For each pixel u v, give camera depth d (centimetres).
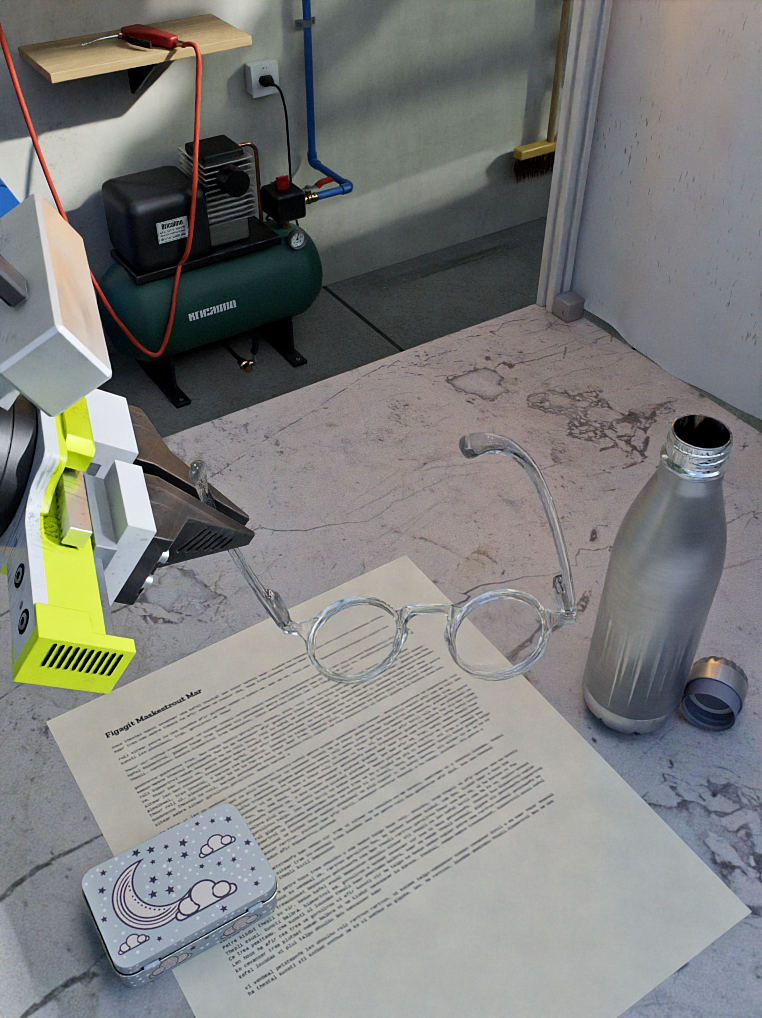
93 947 68.1
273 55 250.7
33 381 30.4
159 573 94.5
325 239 291.6
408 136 287.5
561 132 116.5
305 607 91.5
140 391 259.7
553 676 85.9
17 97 203.6
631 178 116.1
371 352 274.5
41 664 31.6
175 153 250.8
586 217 124.6
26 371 30.1
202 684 84.8
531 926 69.5
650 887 71.7
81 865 72.5
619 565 71.1
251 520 100.2
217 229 240.1
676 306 115.8
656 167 111.4
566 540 98.5
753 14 94.8
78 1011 65.0
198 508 40.5
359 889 71.4
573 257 126.6
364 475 105.5
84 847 73.6
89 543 35.6
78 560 34.6
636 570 69.6
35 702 83.3
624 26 109.1
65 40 220.0
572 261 126.9
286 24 248.0
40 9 215.1
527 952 68.2
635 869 72.7
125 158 244.2
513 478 105.4
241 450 108.4
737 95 99.3
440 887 71.6
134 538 36.3
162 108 242.4
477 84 290.9
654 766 79.3
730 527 100.1
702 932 69.3
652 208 113.9
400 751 80.0
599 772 78.8
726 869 72.8
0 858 72.9
